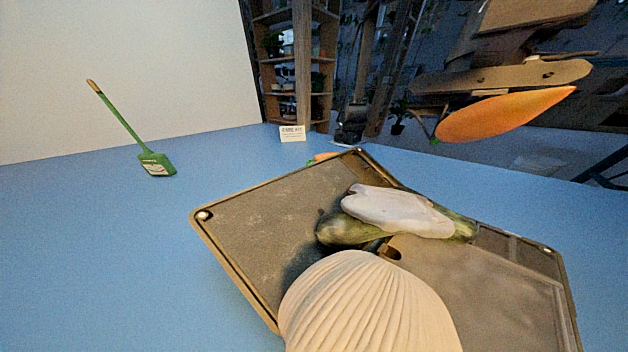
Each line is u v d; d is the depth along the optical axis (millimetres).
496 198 367
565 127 3908
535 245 248
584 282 211
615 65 3383
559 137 3311
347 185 294
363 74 520
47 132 559
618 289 203
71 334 169
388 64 2523
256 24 1459
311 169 281
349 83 8740
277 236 201
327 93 1738
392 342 83
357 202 197
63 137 586
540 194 379
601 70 3499
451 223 159
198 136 823
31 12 448
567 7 82
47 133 560
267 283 174
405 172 477
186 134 846
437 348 87
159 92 699
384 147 668
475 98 159
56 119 558
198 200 364
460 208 337
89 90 575
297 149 651
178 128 809
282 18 1365
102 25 531
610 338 164
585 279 214
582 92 3769
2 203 358
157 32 616
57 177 459
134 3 551
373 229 197
